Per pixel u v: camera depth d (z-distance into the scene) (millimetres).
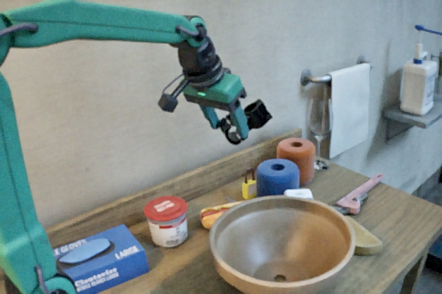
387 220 951
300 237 845
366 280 766
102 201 978
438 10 1931
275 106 1275
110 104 914
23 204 410
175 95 645
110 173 970
